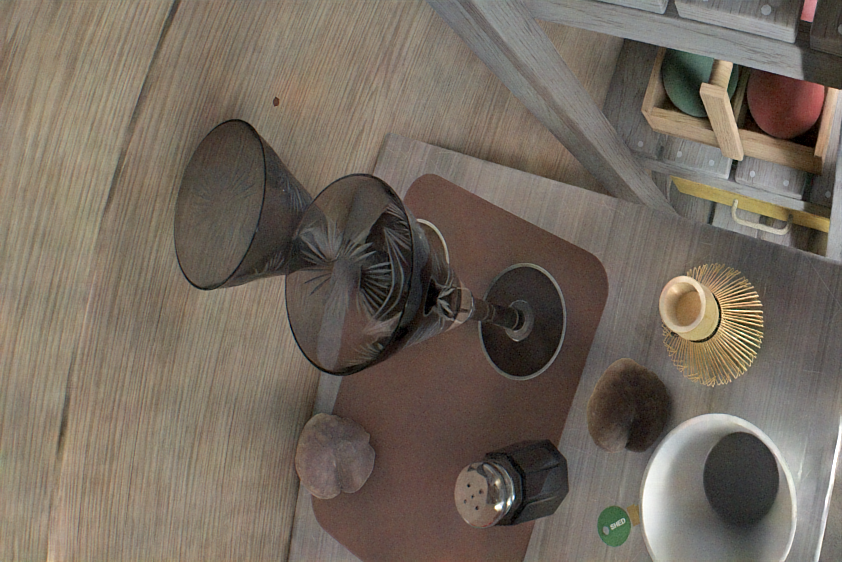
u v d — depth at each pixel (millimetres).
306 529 361
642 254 408
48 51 158
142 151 224
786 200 869
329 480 338
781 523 309
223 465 301
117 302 216
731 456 377
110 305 212
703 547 316
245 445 322
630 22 488
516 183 417
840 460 1287
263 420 338
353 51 382
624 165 826
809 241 1382
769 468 376
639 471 380
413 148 421
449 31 494
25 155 154
